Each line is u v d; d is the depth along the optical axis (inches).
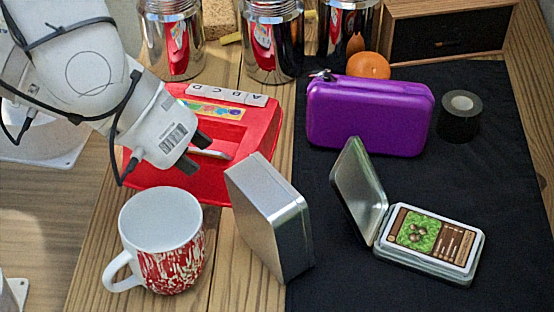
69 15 22.70
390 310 28.41
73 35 22.81
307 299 28.83
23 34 22.80
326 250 30.51
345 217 31.75
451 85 37.88
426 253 29.12
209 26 40.30
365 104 31.86
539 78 38.27
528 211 31.80
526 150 34.43
